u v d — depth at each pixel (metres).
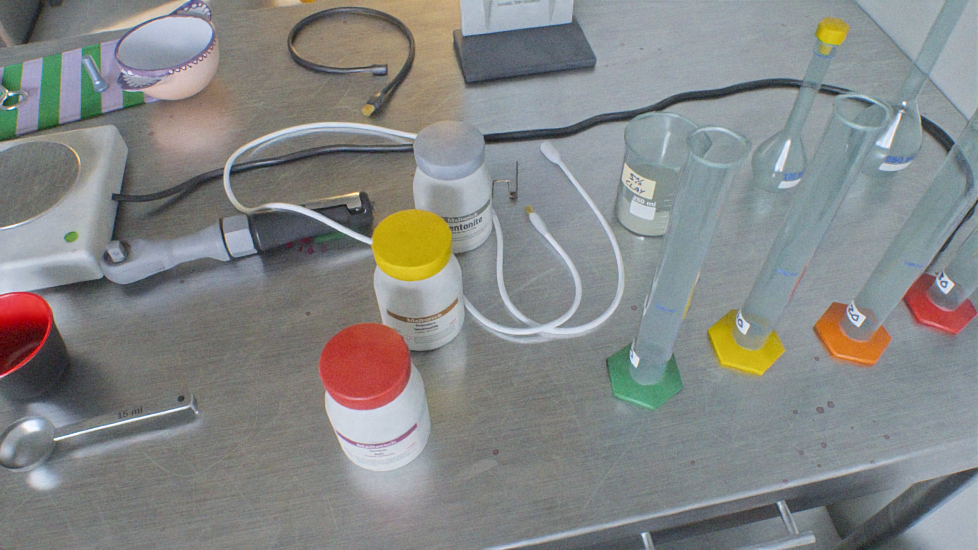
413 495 0.513
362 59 0.846
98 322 0.612
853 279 0.630
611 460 0.528
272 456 0.533
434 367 0.580
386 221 0.536
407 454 0.513
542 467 0.525
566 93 0.800
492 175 0.718
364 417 0.465
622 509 0.504
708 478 0.517
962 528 0.885
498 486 0.516
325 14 0.906
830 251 0.651
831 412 0.549
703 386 0.565
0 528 0.498
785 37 0.867
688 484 0.515
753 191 0.700
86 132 0.702
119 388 0.570
